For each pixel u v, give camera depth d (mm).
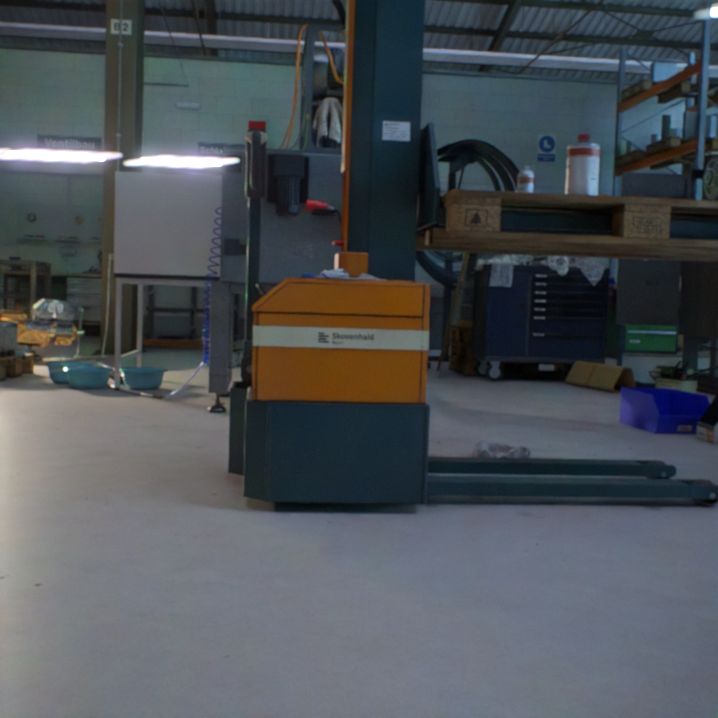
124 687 1585
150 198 6267
